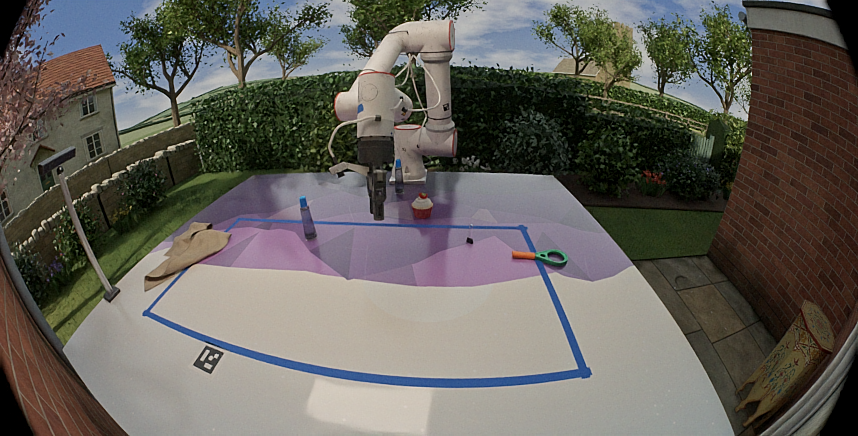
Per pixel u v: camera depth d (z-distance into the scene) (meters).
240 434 0.260
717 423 0.180
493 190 1.079
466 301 0.553
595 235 0.764
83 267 1.483
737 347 0.911
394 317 0.516
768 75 0.801
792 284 0.688
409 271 0.644
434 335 0.476
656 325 0.427
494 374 0.395
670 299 1.512
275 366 0.390
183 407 0.263
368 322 0.502
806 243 0.581
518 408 0.334
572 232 0.785
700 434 0.183
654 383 0.312
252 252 0.697
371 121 0.530
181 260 0.593
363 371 0.403
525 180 1.183
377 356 0.432
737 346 0.917
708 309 1.313
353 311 0.527
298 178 1.244
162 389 0.275
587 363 0.388
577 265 0.640
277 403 0.327
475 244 0.743
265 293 0.555
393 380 0.390
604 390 0.332
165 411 0.239
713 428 0.177
